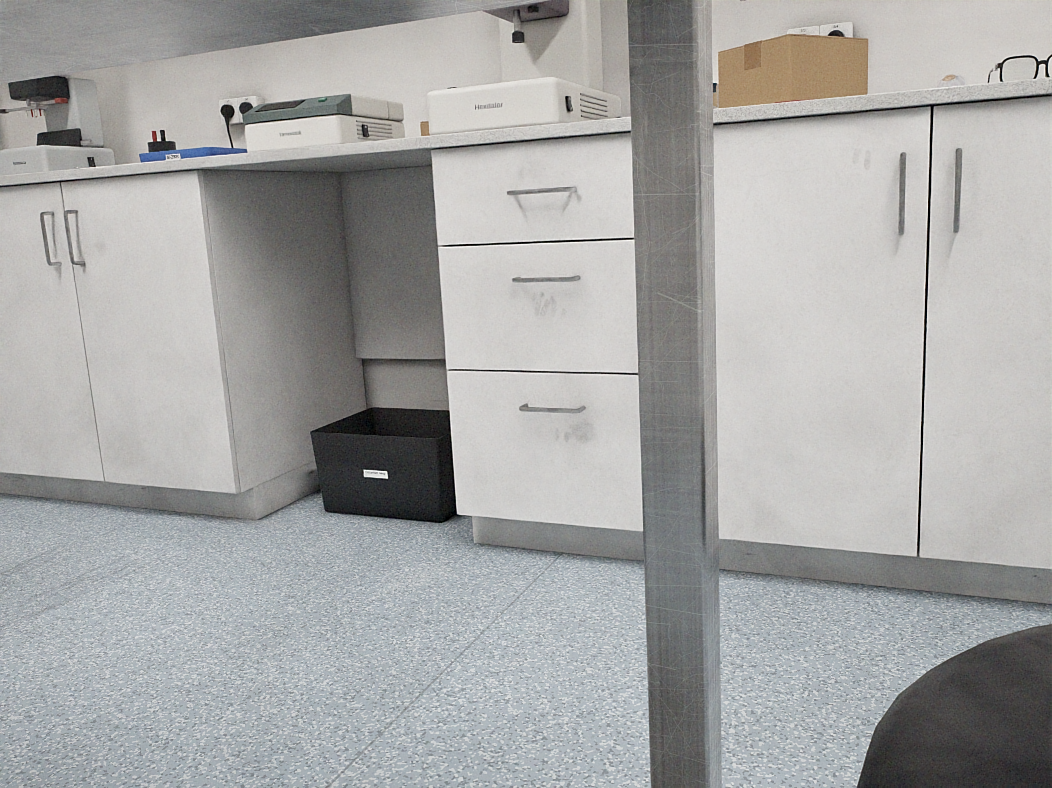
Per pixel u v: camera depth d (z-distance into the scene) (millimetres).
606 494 1893
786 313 1677
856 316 1630
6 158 2663
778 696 1403
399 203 2600
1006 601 1681
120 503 2564
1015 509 1590
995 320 1544
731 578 1849
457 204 1896
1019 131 1476
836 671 1467
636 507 1872
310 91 2687
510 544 2087
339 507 2385
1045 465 1557
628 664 1526
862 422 1662
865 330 1629
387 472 2295
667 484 498
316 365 2583
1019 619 1609
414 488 2275
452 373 1980
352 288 2719
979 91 1474
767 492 1757
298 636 1695
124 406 2389
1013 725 329
